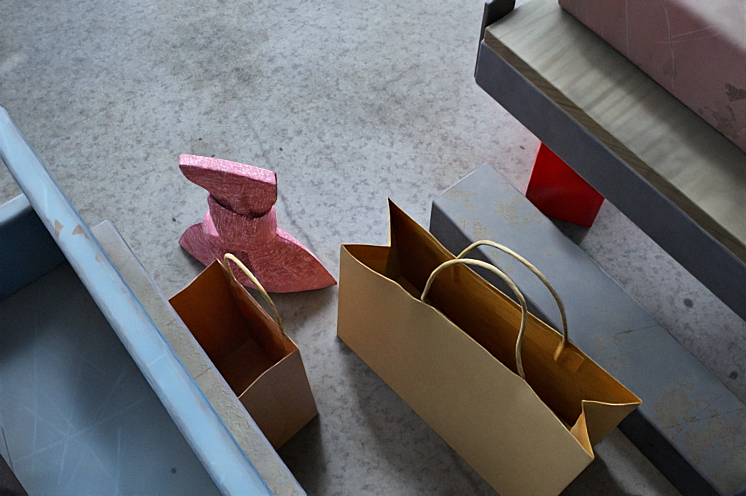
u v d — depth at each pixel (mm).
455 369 748
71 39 1183
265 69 1148
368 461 851
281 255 894
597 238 994
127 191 1038
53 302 369
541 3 684
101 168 1057
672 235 620
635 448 856
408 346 790
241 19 1202
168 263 980
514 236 905
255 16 1205
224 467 226
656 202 613
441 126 1090
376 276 731
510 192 937
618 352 830
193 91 1127
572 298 863
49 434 336
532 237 904
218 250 928
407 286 960
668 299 949
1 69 1152
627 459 849
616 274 967
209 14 1208
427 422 869
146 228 1007
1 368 352
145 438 335
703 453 774
